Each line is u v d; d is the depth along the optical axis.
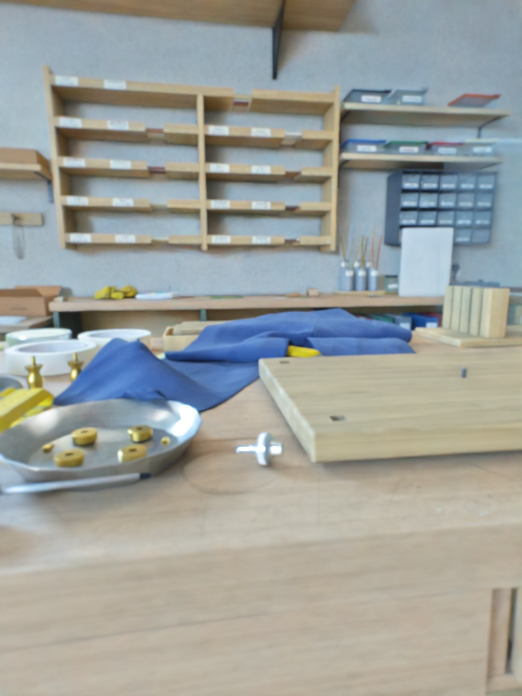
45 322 1.596
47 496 0.244
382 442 0.276
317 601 0.212
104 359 0.440
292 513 0.225
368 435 0.273
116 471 0.241
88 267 1.908
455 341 0.697
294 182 1.977
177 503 0.235
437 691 0.274
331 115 1.837
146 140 1.826
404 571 0.217
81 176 1.842
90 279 1.918
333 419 0.301
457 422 0.288
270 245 1.993
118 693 0.241
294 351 0.546
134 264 1.935
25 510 0.230
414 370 0.432
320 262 2.059
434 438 0.281
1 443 0.268
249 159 1.930
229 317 2.027
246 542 0.202
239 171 1.781
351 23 1.898
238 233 1.979
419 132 2.023
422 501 0.237
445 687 0.274
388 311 2.141
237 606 0.206
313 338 0.632
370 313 2.105
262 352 0.536
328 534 0.208
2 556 0.194
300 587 0.210
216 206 1.790
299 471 0.271
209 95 1.718
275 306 1.718
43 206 1.841
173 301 1.659
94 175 1.841
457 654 0.271
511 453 0.298
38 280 1.888
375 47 1.930
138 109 1.831
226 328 0.682
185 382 0.421
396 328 0.704
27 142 1.792
